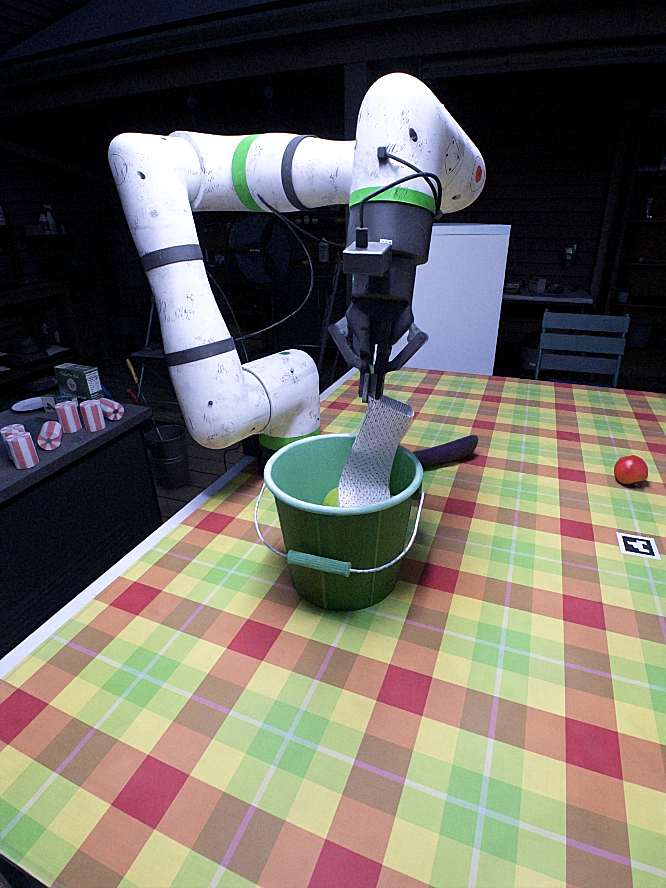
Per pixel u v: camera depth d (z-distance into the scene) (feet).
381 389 1.938
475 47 7.813
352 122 8.953
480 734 1.642
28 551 4.957
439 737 1.638
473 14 7.549
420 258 1.791
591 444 3.670
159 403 12.163
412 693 1.798
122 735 1.660
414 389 4.884
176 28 9.157
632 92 10.884
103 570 6.044
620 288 16.308
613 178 11.683
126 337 16.740
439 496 3.051
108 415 5.829
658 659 1.890
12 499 4.708
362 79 8.584
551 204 12.485
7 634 4.822
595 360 7.165
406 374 5.336
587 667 1.873
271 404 2.840
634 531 2.664
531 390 4.794
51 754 1.594
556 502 2.955
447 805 1.438
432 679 1.851
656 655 1.908
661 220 14.206
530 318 13.873
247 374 2.830
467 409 4.368
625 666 1.868
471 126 12.334
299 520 1.970
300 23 8.195
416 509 2.924
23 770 1.543
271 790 1.491
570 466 3.364
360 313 1.897
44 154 13.484
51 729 1.678
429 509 2.921
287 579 2.387
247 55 9.043
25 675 1.886
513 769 1.529
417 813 1.421
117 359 16.103
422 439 3.815
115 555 6.220
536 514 2.844
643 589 2.251
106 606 2.234
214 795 1.478
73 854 1.324
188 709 1.753
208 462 9.193
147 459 6.571
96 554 5.894
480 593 2.267
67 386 6.240
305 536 2.000
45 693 1.812
